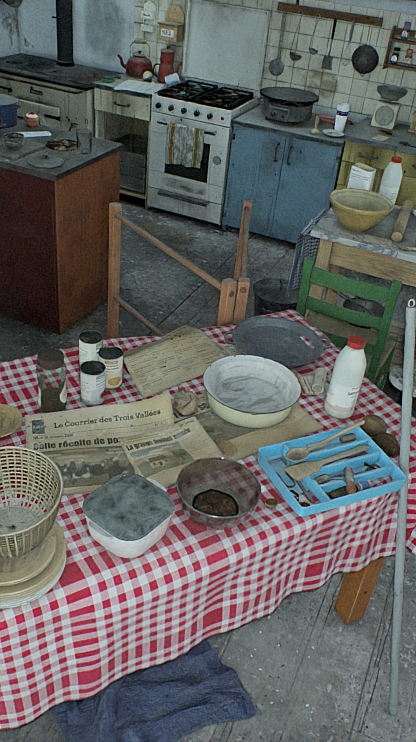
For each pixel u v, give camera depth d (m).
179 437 1.844
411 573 2.522
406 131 4.484
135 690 2.051
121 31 5.144
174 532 1.581
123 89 4.725
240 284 2.329
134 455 1.758
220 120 4.560
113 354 1.984
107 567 1.476
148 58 5.060
